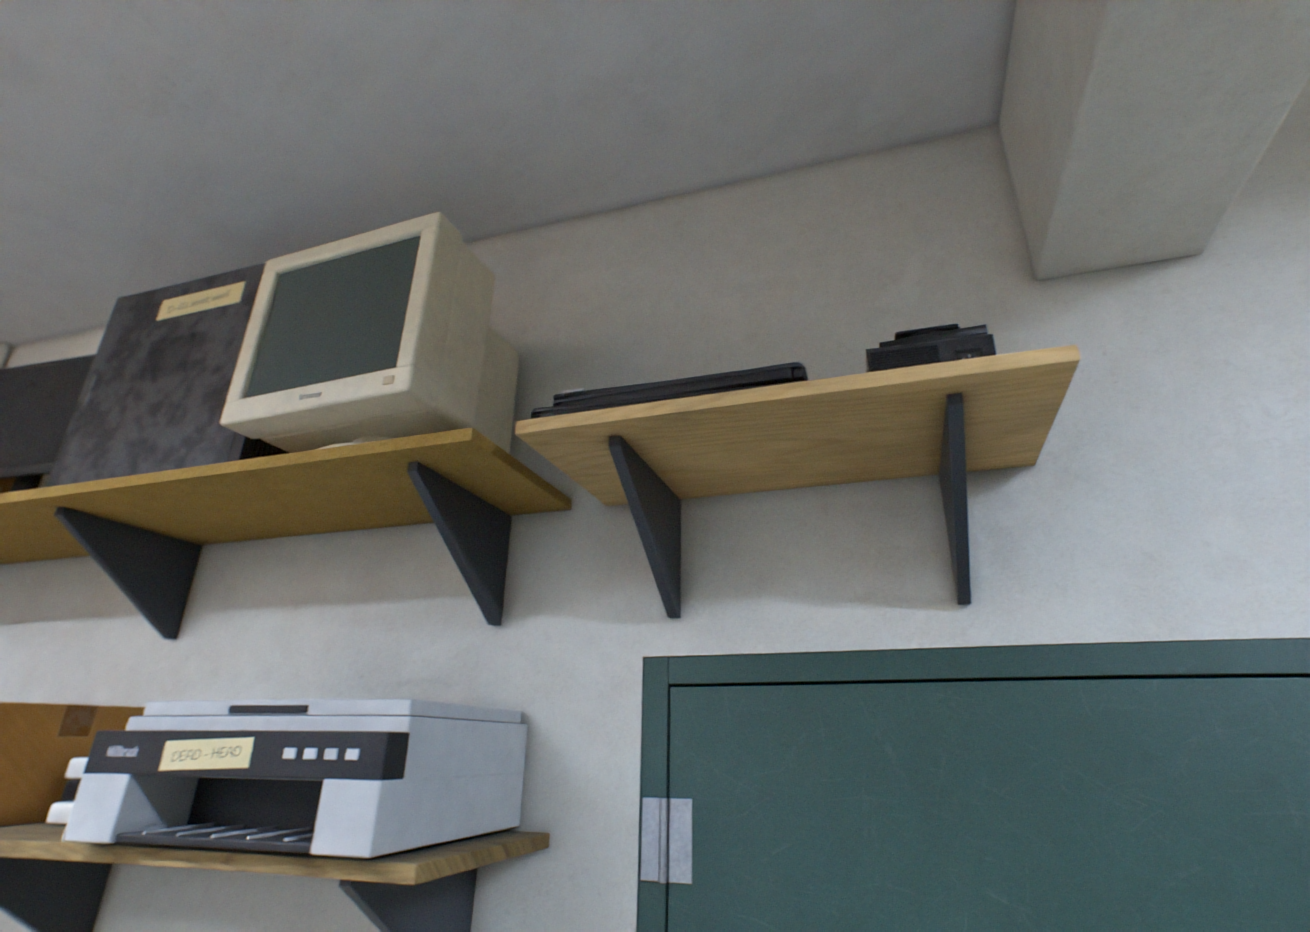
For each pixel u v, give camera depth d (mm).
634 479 907
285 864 757
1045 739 835
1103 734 819
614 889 924
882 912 822
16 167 1296
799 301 1172
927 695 892
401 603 1195
